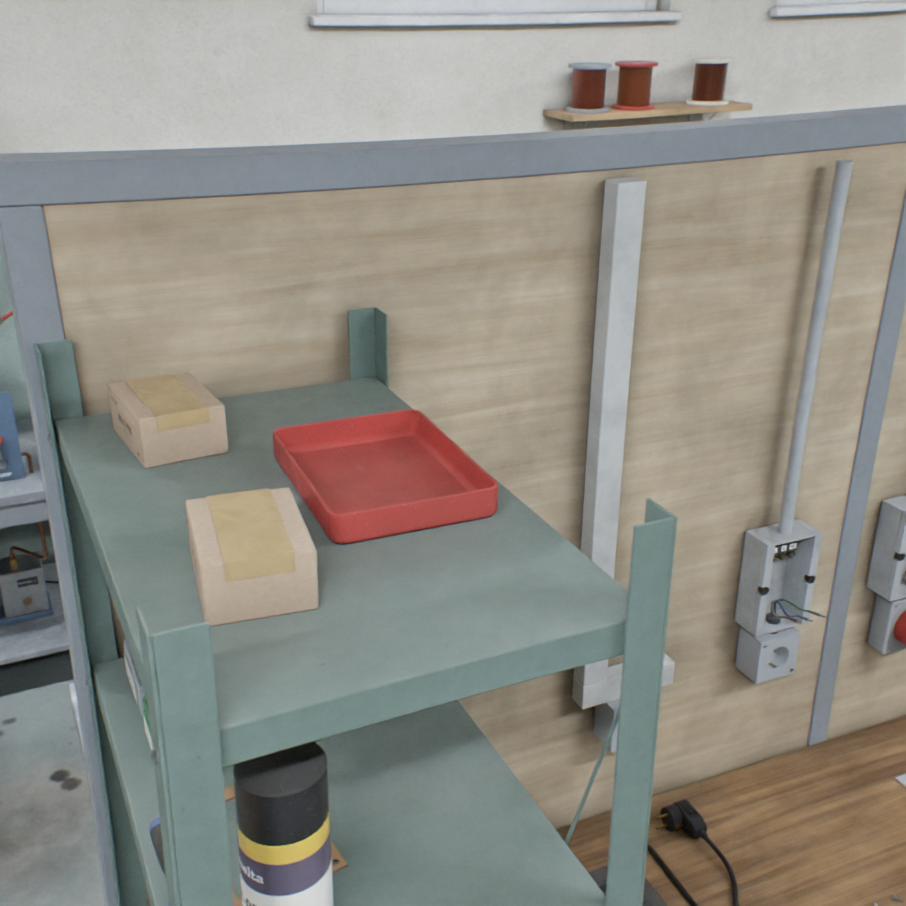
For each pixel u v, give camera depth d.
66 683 3.558
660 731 1.734
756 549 1.623
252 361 1.205
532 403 1.388
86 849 2.900
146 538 0.884
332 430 1.047
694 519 1.590
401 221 1.218
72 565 1.155
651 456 1.509
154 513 0.925
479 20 3.864
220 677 0.709
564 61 4.102
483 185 1.244
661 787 1.786
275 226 1.159
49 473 1.154
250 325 1.188
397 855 0.975
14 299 1.076
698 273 1.423
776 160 1.407
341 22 3.666
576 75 3.998
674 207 1.367
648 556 0.752
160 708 0.632
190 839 0.675
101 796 1.332
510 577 0.829
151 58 3.502
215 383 1.196
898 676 1.942
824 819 1.739
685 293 1.426
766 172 1.407
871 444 1.681
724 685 1.758
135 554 0.859
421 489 0.963
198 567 0.764
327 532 0.877
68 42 3.392
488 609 0.787
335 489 0.962
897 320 1.603
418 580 0.824
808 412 1.548
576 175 1.291
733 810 1.751
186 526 0.903
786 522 1.620
